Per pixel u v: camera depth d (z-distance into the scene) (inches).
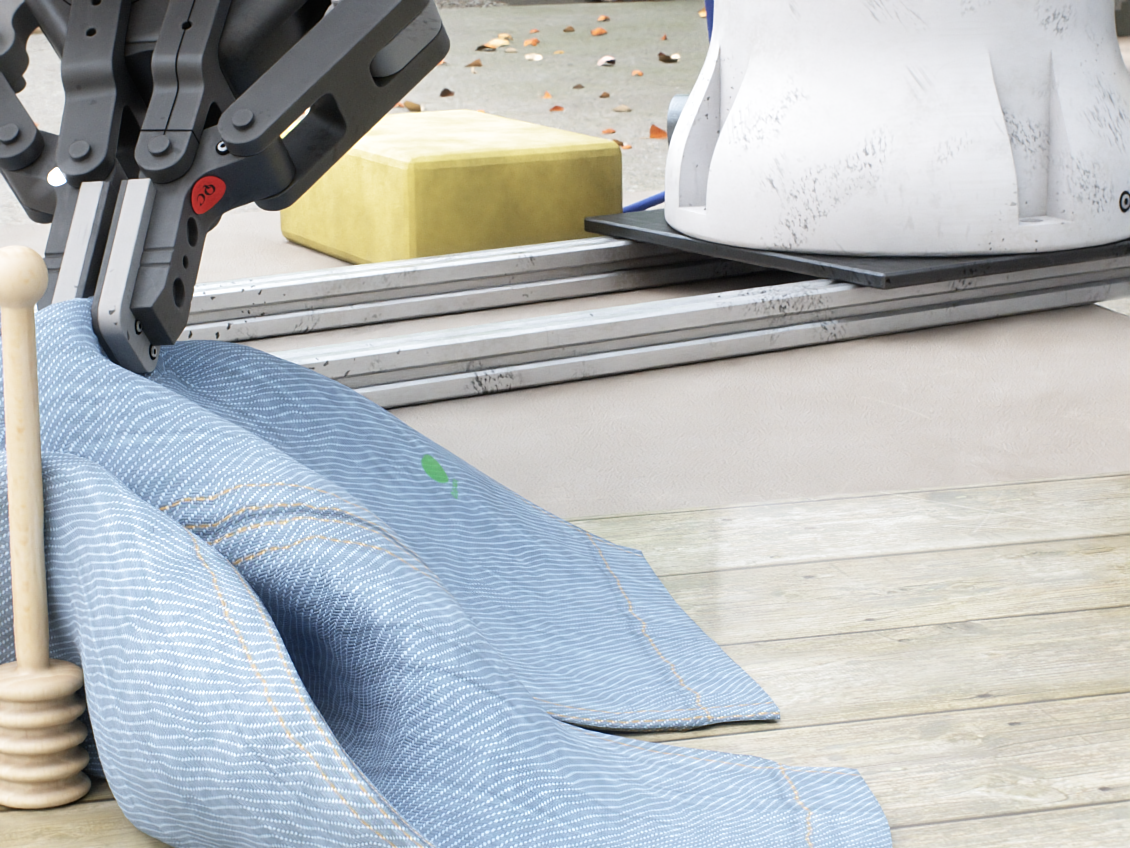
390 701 22.21
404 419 37.41
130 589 21.37
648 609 27.41
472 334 38.72
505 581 26.59
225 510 22.82
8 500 22.79
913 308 42.87
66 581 22.65
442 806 21.46
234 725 20.09
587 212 48.39
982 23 42.99
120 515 21.89
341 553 22.53
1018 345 41.71
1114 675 25.79
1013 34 43.18
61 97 300.31
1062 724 24.46
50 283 24.51
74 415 23.21
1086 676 25.77
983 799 22.67
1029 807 22.48
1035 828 22.02
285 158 25.08
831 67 43.34
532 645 25.66
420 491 26.79
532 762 21.80
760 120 43.85
